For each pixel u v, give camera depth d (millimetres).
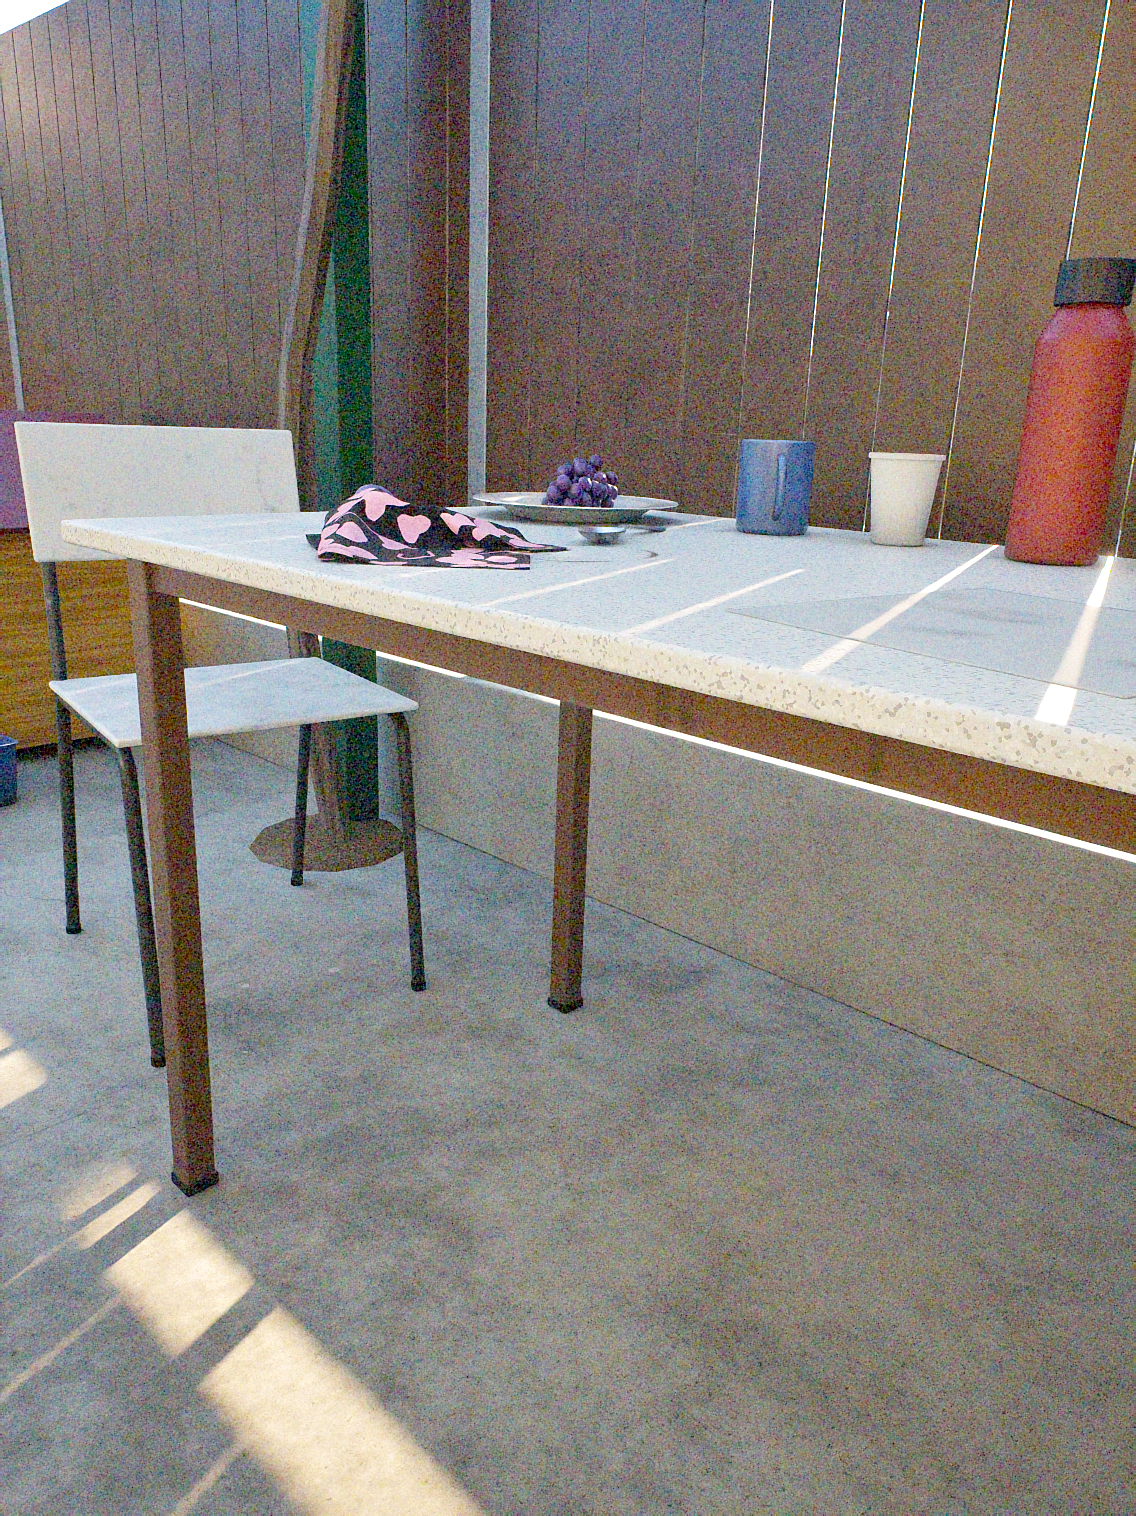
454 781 2317
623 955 1876
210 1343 1073
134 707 1556
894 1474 967
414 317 2183
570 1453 973
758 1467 967
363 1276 1161
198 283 2698
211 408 2762
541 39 1844
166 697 1112
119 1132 1376
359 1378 1040
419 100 2065
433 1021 1650
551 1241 1219
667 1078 1529
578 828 1610
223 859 2212
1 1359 1049
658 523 1289
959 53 1396
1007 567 979
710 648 576
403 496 2308
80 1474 941
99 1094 1449
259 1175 1307
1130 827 485
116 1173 1303
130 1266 1164
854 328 1555
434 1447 974
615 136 1776
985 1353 1096
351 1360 1059
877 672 534
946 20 1400
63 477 1670
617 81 1755
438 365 2161
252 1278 1153
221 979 1749
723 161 1651
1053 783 504
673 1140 1398
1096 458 974
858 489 1595
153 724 1112
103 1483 934
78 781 2635
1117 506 1363
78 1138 1362
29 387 3471
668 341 1776
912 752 550
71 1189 1274
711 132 1656
